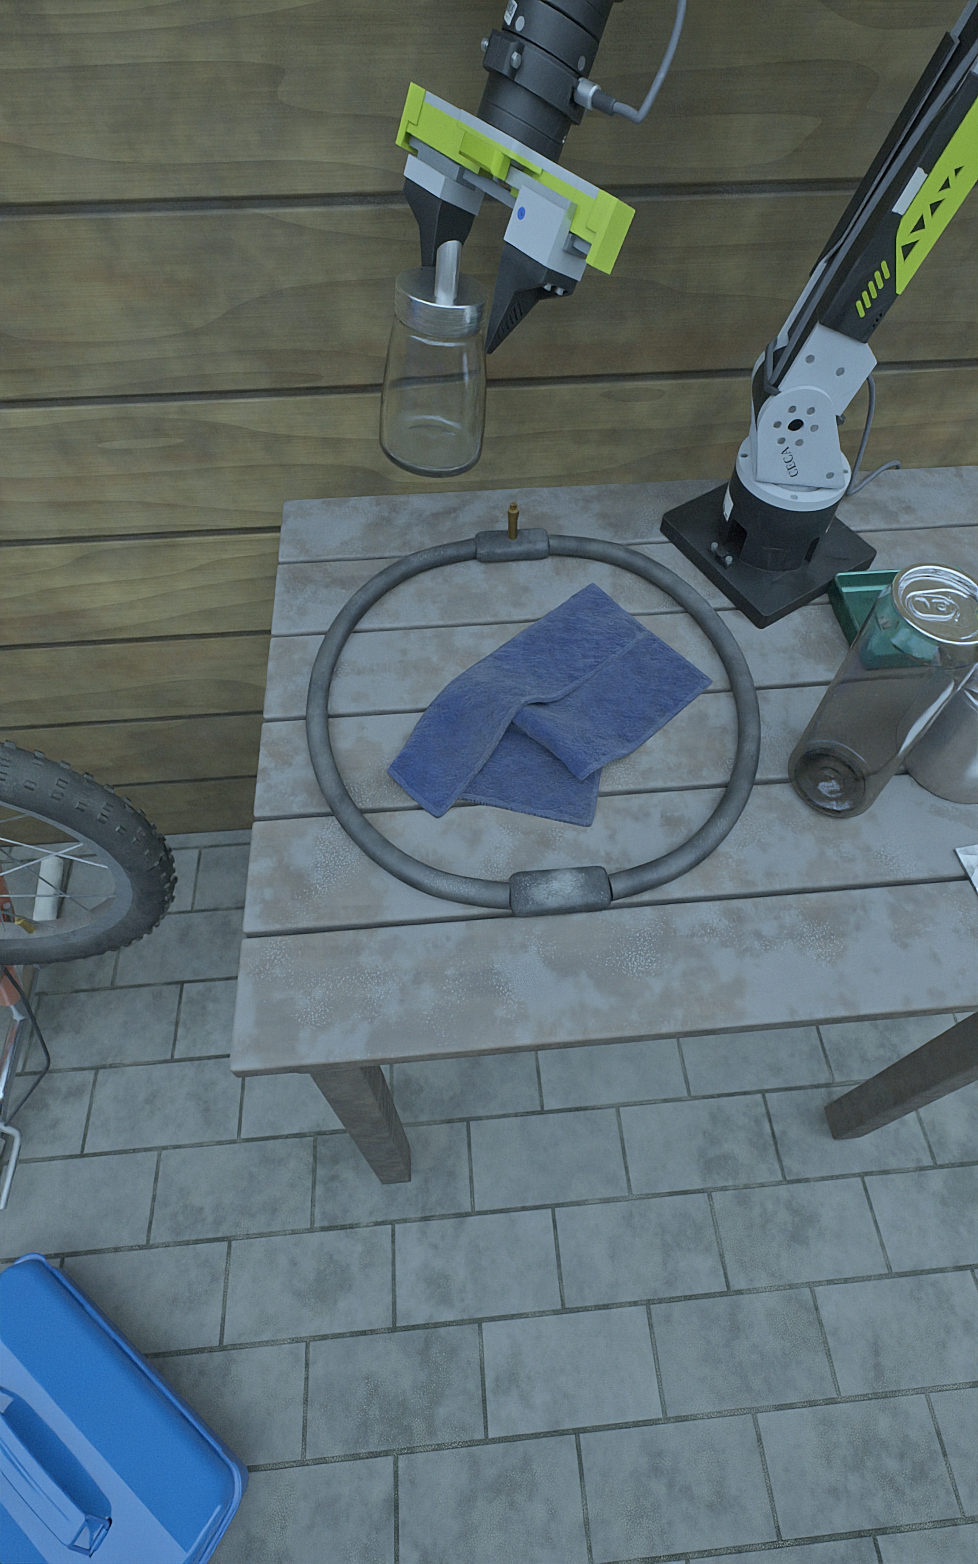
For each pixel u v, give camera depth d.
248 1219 0.965
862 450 0.704
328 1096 0.607
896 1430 0.861
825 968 0.496
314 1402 0.870
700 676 0.619
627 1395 0.876
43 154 0.538
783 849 0.541
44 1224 0.960
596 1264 0.943
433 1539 0.811
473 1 0.495
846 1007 0.482
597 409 0.726
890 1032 1.093
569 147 0.562
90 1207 0.971
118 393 0.675
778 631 0.650
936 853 0.540
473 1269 0.939
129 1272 0.934
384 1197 0.979
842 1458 0.848
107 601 0.858
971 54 0.404
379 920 0.512
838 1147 1.014
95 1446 0.754
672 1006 0.482
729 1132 1.023
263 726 0.594
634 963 0.496
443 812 0.548
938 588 0.439
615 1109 1.037
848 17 0.517
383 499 0.737
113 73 0.508
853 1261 0.946
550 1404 0.871
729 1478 0.839
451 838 0.543
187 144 0.541
